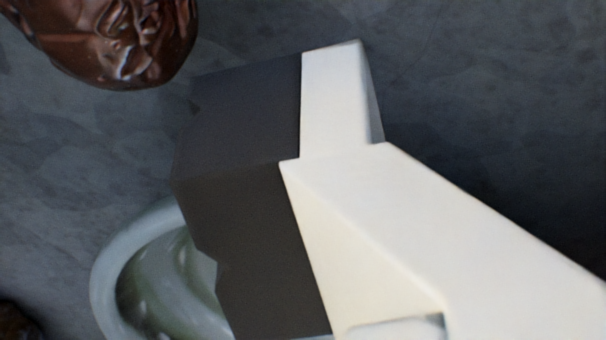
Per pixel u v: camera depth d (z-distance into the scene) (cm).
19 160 17.8
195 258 17.3
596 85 13.4
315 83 6.7
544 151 14.7
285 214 6.3
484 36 13.0
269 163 6.0
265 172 6.1
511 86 13.7
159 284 17.6
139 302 17.6
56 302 22.4
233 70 7.2
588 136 14.2
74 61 11.7
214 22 13.8
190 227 6.4
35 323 22.8
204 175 6.1
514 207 16.0
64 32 11.2
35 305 22.7
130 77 12.1
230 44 14.2
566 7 12.4
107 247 15.1
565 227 16.1
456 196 5.2
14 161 17.9
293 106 6.5
